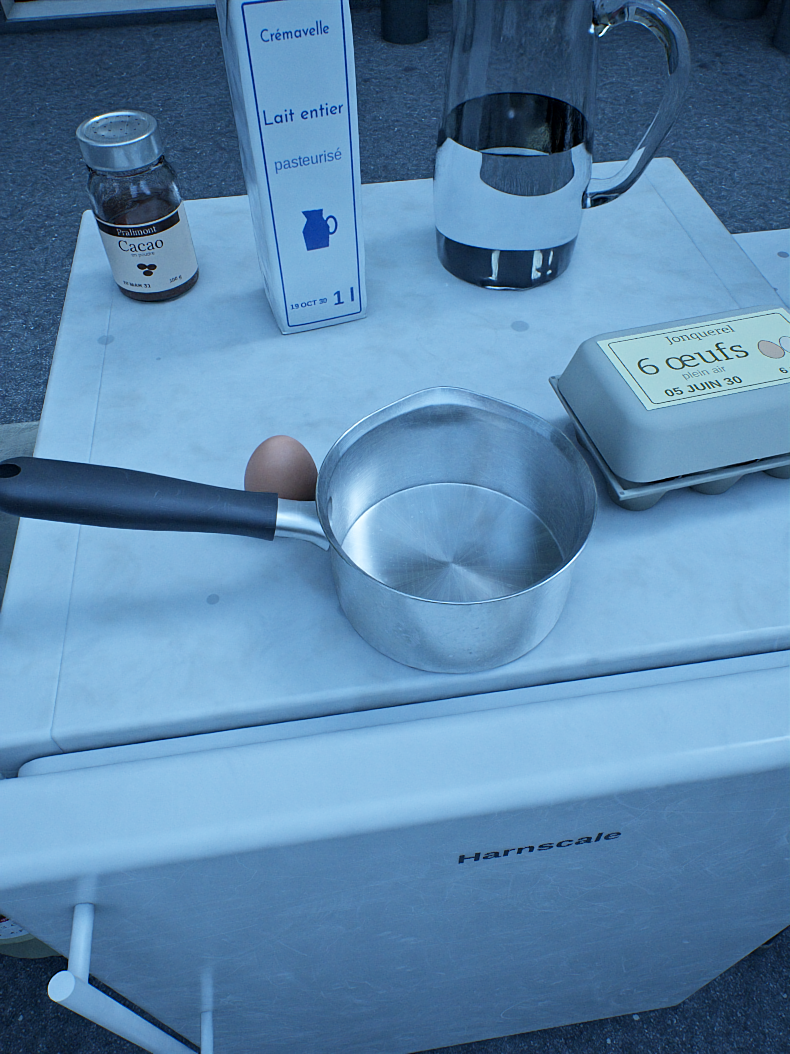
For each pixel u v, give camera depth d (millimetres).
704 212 690
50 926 405
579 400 466
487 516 466
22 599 441
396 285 628
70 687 405
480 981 686
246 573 449
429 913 493
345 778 376
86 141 532
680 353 452
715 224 677
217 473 500
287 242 534
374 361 568
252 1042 751
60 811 368
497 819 381
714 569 445
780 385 430
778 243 856
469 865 430
